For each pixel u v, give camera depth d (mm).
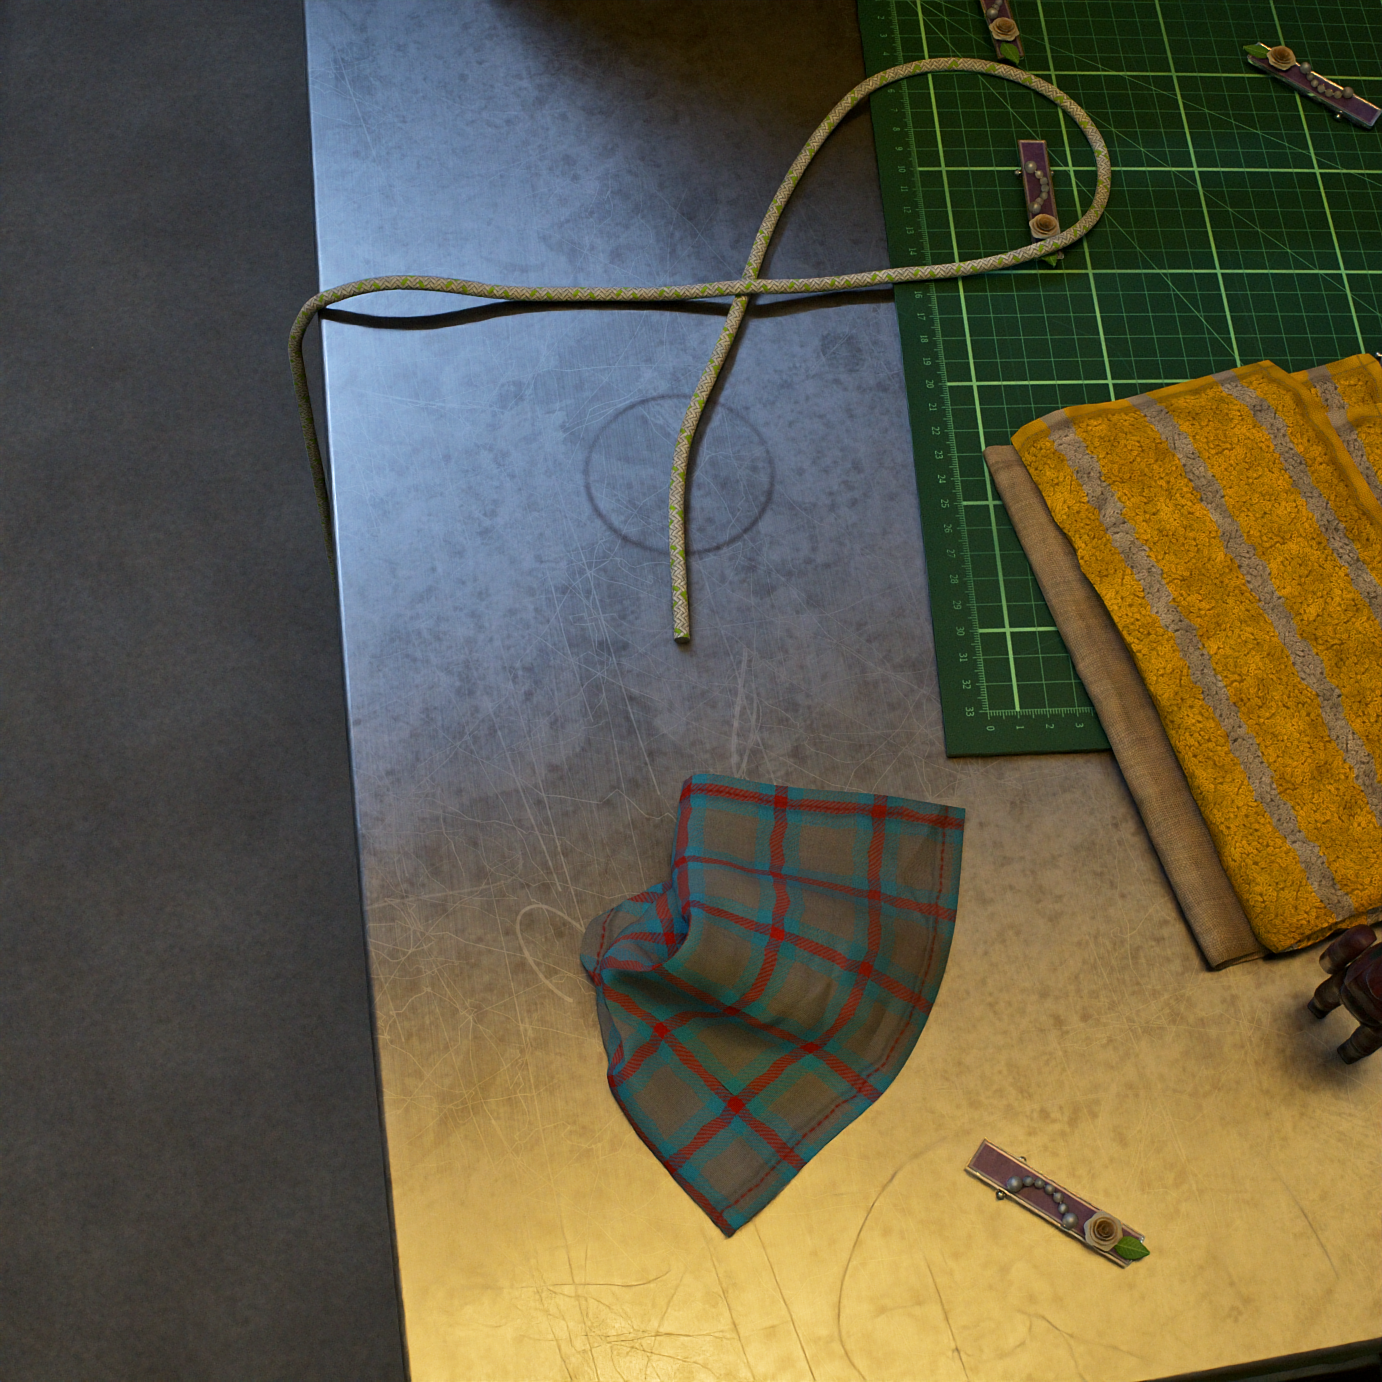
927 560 705
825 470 724
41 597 1478
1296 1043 639
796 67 803
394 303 750
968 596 699
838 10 817
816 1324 599
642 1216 612
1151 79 802
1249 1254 610
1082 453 704
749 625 697
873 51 803
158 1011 1350
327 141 782
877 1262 608
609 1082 623
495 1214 611
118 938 1370
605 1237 609
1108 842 667
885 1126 625
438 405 731
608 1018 631
